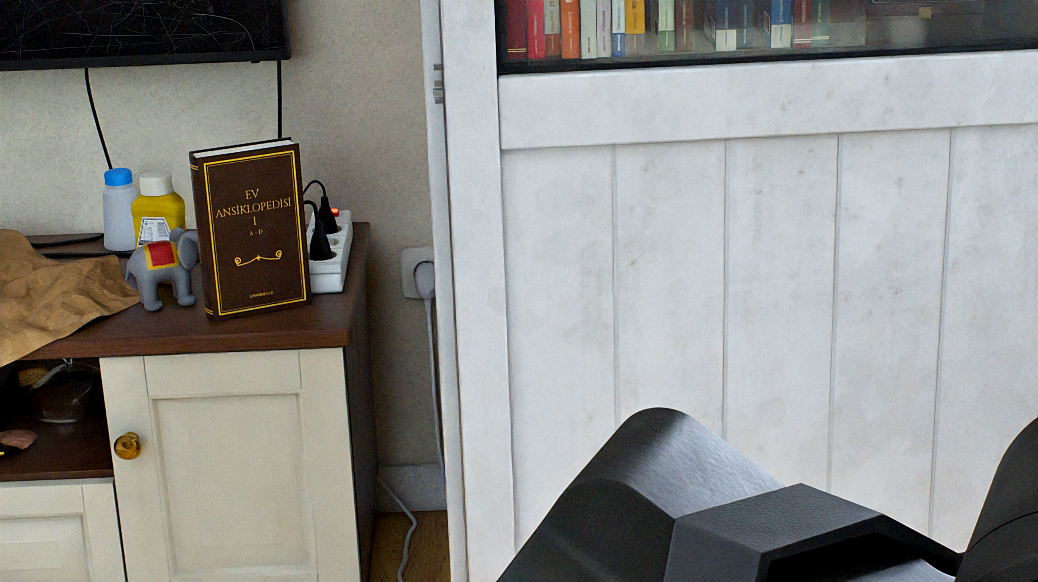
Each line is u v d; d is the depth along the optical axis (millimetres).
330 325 2102
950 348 1836
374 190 2525
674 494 323
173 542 2204
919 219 1782
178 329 2107
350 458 2161
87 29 2337
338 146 2500
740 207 1765
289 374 2118
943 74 1714
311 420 2141
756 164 1750
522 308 1789
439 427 2663
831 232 1781
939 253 1797
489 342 1783
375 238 2552
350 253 2353
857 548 337
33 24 2333
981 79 1718
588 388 1826
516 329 1797
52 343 2086
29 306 2167
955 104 1726
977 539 300
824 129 1726
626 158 1739
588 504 323
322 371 2118
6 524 2188
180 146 2494
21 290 2189
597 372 1820
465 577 1931
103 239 2448
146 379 2116
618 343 1809
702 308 1802
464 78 1683
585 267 1777
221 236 2093
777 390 1840
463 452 1827
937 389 1851
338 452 2157
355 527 2195
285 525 2196
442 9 1658
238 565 2219
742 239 1777
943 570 364
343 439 2151
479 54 1675
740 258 1785
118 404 2126
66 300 2144
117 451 2114
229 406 2138
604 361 1816
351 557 2210
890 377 1843
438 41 1715
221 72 2457
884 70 1709
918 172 1764
